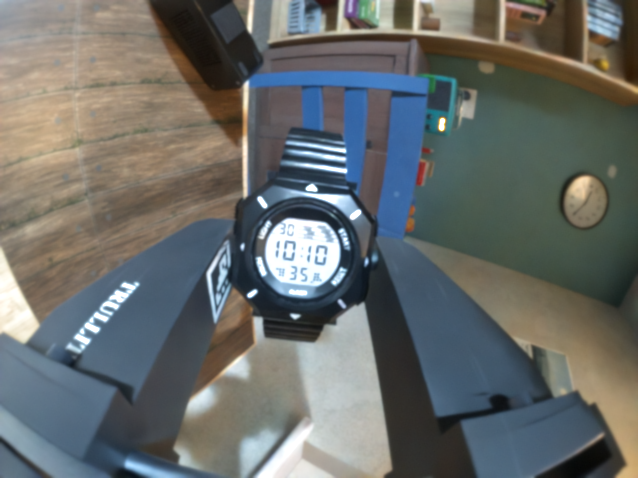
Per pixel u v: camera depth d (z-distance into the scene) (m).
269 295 0.083
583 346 0.639
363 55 0.885
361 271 0.083
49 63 0.115
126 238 0.240
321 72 0.527
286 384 0.607
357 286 0.084
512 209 1.089
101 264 0.219
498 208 1.131
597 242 0.840
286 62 1.068
